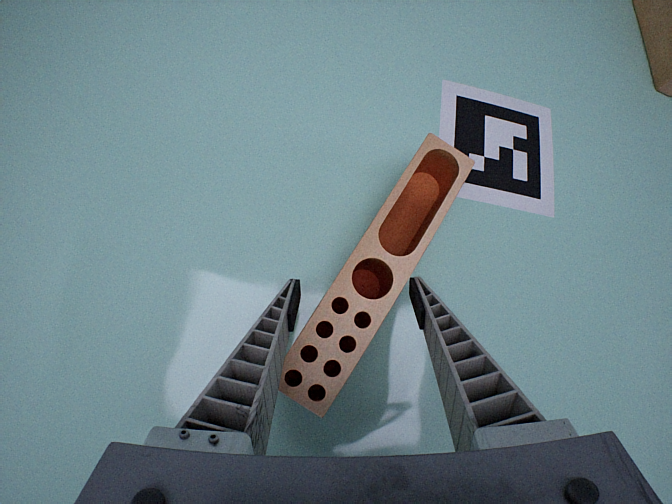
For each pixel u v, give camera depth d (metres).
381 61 0.246
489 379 0.115
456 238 0.226
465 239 0.226
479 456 0.068
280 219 0.219
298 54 0.241
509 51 0.259
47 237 0.204
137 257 0.207
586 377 0.216
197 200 0.216
